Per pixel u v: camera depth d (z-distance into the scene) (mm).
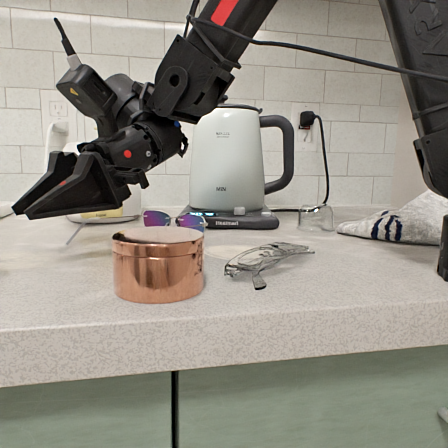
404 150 931
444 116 317
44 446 272
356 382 318
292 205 888
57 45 736
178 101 399
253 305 276
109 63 760
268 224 576
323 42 840
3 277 332
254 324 264
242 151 622
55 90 748
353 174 909
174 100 397
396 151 927
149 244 268
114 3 743
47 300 279
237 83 818
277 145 859
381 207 907
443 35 308
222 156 618
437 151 319
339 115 877
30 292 295
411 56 320
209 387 291
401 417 334
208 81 389
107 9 743
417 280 341
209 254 424
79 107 391
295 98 849
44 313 256
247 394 299
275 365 299
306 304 279
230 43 382
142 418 284
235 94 821
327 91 861
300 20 822
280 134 856
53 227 576
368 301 287
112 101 378
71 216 609
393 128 910
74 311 260
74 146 593
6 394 260
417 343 295
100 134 405
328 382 312
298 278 342
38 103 746
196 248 286
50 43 733
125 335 246
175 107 403
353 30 850
